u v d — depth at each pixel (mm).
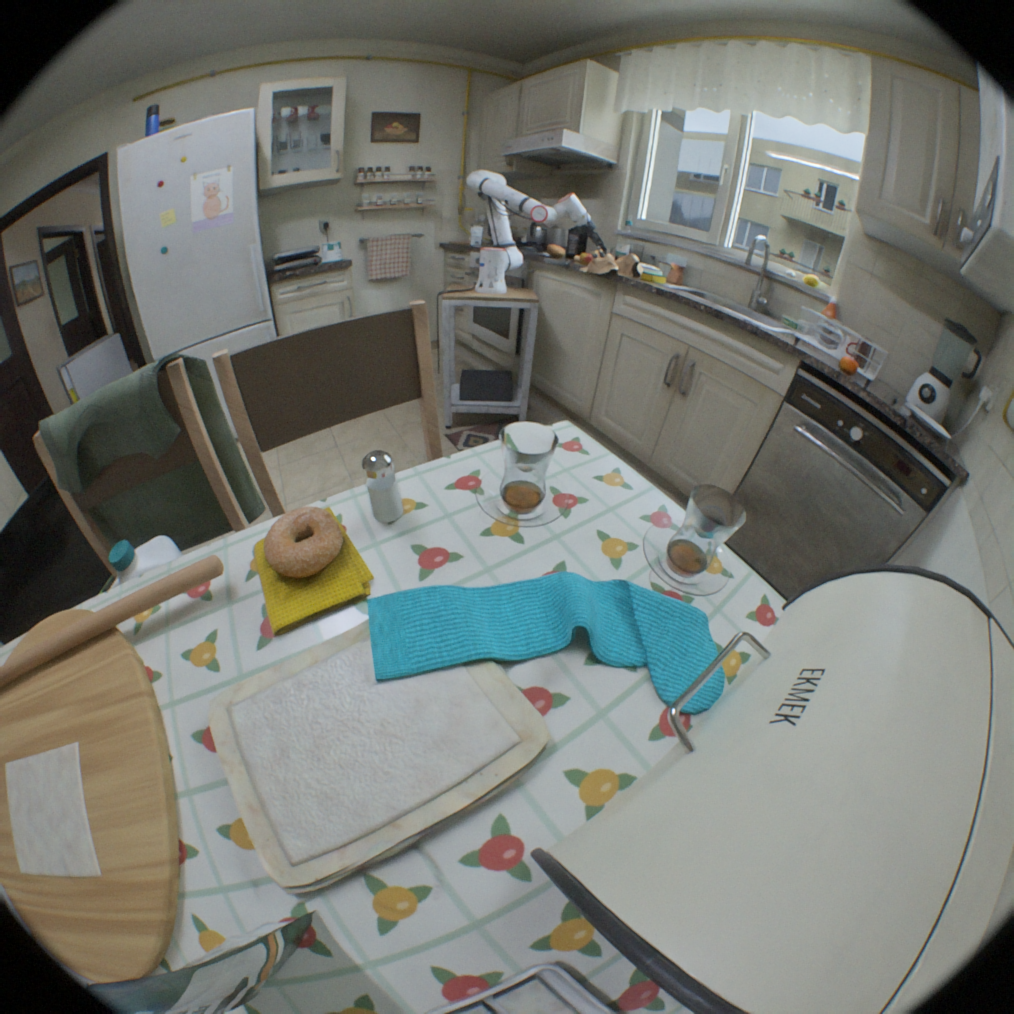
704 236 1332
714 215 1224
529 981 92
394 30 741
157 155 499
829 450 794
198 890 94
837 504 856
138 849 86
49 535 598
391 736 219
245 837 147
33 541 517
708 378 1146
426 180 1744
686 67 668
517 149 1432
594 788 217
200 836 132
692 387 1212
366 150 1453
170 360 422
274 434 559
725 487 1243
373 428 1883
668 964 52
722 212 1182
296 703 224
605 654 298
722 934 57
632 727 254
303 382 549
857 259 768
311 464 1627
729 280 1319
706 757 178
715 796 139
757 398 1005
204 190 789
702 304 996
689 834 121
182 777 163
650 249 1583
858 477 732
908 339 732
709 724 219
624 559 387
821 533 931
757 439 1060
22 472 748
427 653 267
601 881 115
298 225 1592
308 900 124
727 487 1235
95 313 1685
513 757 218
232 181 846
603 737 248
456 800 193
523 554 382
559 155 1415
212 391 517
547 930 131
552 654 302
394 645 269
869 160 374
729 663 296
